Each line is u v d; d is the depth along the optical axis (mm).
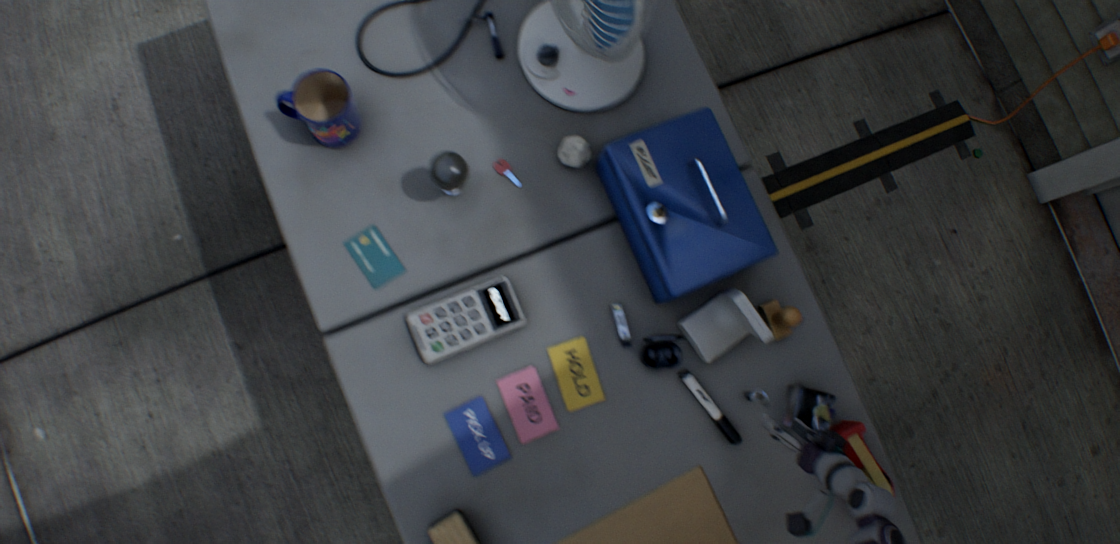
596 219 1000
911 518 996
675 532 936
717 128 952
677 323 990
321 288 918
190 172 1627
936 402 1840
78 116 1603
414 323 910
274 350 1587
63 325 1513
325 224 934
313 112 951
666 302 993
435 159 874
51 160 1573
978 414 1856
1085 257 2019
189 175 1625
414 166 969
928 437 1817
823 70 1970
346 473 1565
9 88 1583
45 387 1481
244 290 1600
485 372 933
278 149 942
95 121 1608
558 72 1002
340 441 1576
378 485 1572
